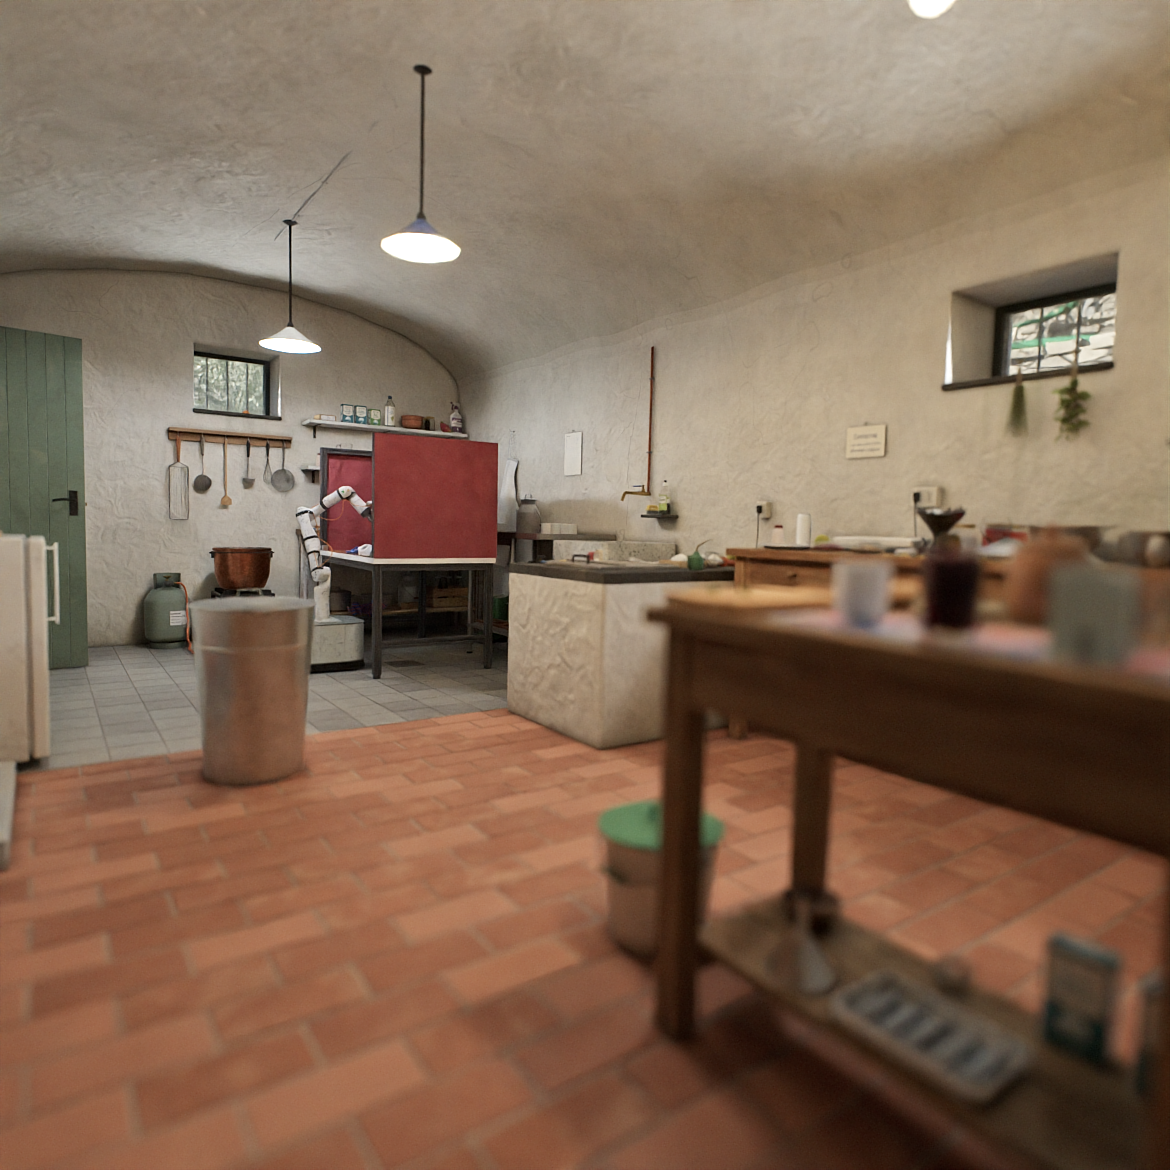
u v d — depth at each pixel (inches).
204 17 102.59
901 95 108.92
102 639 214.27
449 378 269.20
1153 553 83.77
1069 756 33.81
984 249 120.53
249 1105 48.48
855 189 127.68
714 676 51.64
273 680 106.02
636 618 129.41
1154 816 31.26
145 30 104.52
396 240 119.72
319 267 210.29
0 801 89.81
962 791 110.86
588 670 128.97
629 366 193.38
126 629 217.51
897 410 133.32
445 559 186.47
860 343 139.06
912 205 125.12
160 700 153.69
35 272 199.98
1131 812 31.92
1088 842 93.49
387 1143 45.77
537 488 230.24
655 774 115.28
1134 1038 57.01
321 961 64.41
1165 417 101.58
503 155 142.07
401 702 156.99
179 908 72.50
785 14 99.84
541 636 140.93
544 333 216.44
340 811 97.64
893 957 55.00
